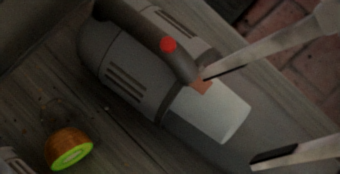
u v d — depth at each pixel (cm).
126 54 96.8
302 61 189.4
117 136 105.4
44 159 105.4
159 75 95.9
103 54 98.0
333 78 188.0
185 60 92.3
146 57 96.2
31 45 117.1
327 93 187.3
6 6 103.6
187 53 92.6
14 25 108.7
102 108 106.3
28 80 107.8
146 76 96.4
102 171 104.5
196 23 107.8
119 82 98.6
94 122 106.0
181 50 92.0
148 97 97.2
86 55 99.9
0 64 114.1
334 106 186.6
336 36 190.1
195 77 94.5
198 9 108.2
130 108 106.0
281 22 191.7
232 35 107.1
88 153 105.2
